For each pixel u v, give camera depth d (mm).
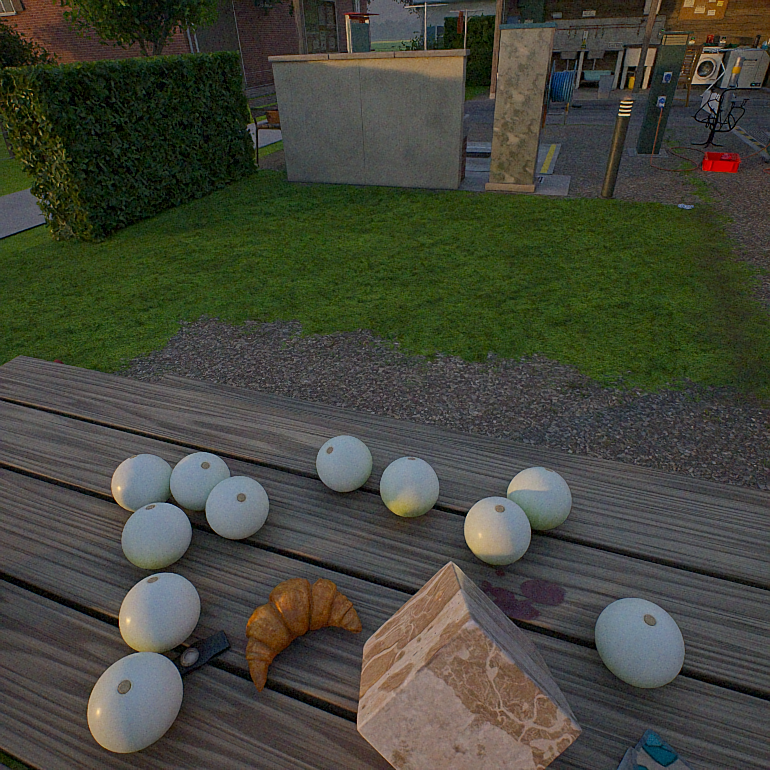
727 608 568
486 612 437
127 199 4236
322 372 2348
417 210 4427
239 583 620
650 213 4133
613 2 11881
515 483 652
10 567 649
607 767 450
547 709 378
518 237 3706
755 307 2721
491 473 758
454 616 401
